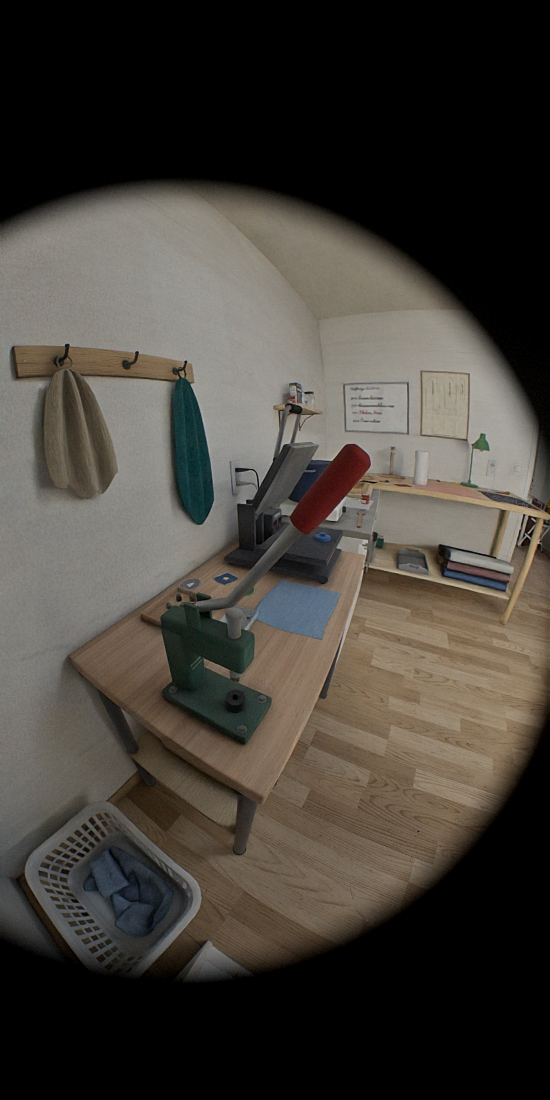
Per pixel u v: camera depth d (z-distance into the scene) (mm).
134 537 778
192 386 815
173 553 925
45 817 685
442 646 1319
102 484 622
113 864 669
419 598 1796
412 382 1568
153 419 729
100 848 765
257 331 1052
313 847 675
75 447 535
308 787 889
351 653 1492
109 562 728
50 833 707
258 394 1160
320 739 1069
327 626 617
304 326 1542
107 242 427
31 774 632
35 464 515
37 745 640
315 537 864
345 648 1540
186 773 779
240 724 412
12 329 380
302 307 1476
